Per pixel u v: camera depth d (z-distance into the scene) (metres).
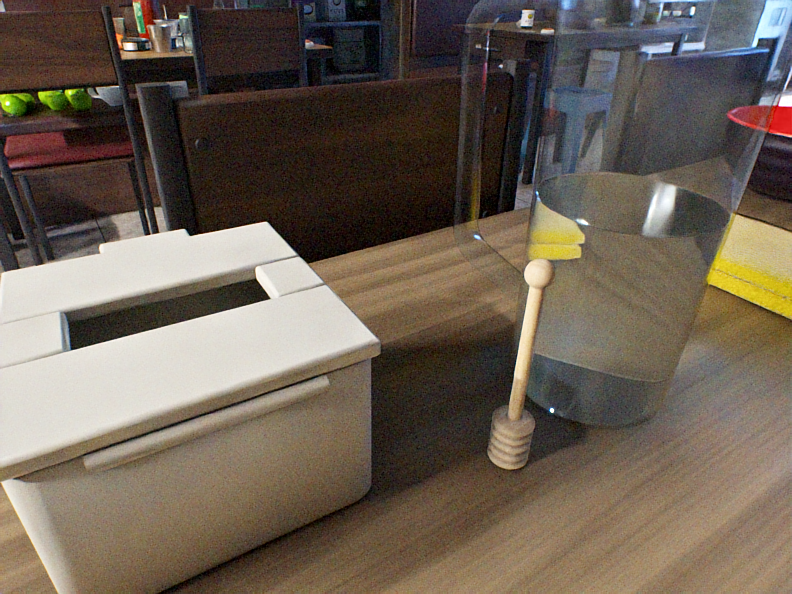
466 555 0.224
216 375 0.183
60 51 1.433
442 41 3.299
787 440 0.282
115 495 0.176
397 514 0.241
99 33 1.457
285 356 0.192
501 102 0.542
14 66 1.399
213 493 0.197
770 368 0.335
